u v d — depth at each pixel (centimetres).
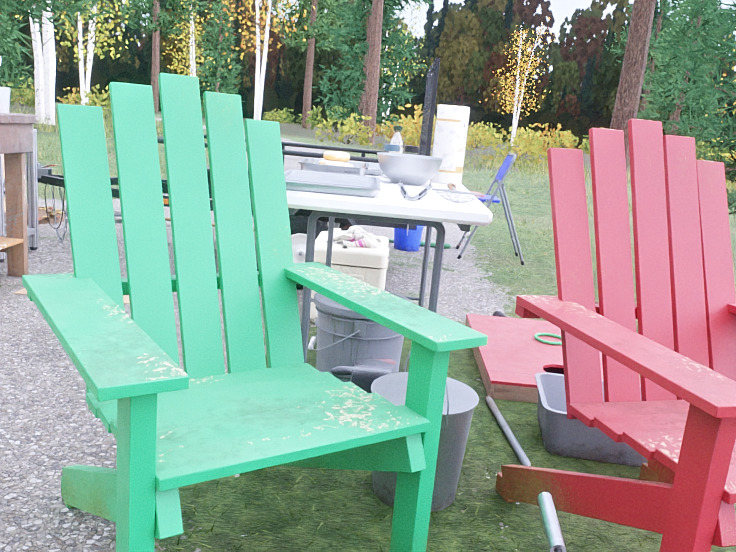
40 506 160.7
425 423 126.0
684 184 171.1
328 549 154.5
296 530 160.5
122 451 99.8
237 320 156.5
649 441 132.5
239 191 160.7
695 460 112.3
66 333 106.7
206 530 157.3
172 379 93.1
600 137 165.5
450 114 246.3
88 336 106.3
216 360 152.5
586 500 147.2
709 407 102.8
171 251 449.3
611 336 132.8
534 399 250.1
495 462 202.5
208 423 120.4
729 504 113.5
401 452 128.5
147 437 97.4
